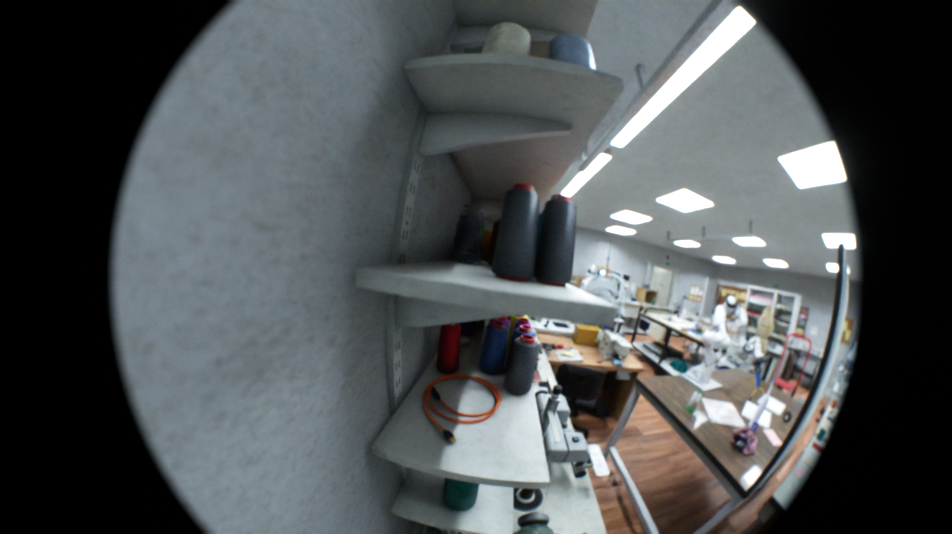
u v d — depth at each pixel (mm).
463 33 220
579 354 1973
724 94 378
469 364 492
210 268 51
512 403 360
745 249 2383
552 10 156
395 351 285
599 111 185
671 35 282
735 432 406
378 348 257
